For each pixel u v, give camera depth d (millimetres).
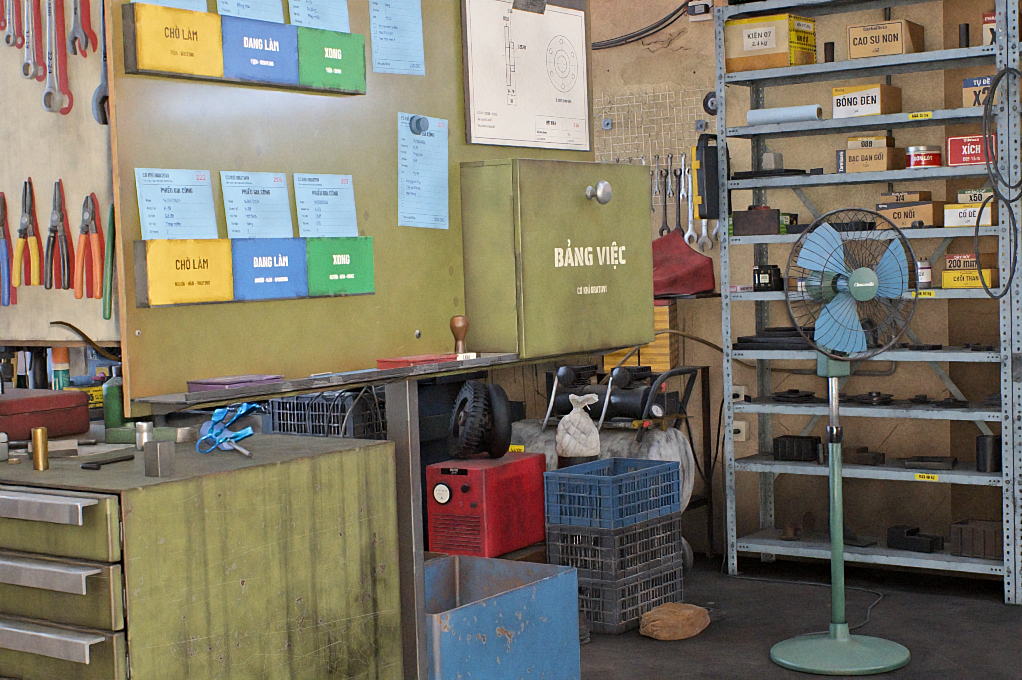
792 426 5614
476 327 2139
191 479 1771
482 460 4971
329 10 1914
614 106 5956
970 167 4844
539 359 2298
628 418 5188
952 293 4904
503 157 2221
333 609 1968
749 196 5651
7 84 2490
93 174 2385
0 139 2510
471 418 4920
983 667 4162
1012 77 4747
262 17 1815
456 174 2132
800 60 5264
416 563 2086
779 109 5233
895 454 5395
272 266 1811
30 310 2495
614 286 2280
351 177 1956
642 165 2342
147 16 1656
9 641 1751
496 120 2191
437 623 2148
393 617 2063
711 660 4323
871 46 5060
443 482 4862
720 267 5739
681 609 4639
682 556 5309
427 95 2080
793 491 5629
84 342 2429
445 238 2113
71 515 1673
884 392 5403
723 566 5541
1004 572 4865
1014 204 4770
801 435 5567
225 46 1748
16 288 2512
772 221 5252
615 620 4625
